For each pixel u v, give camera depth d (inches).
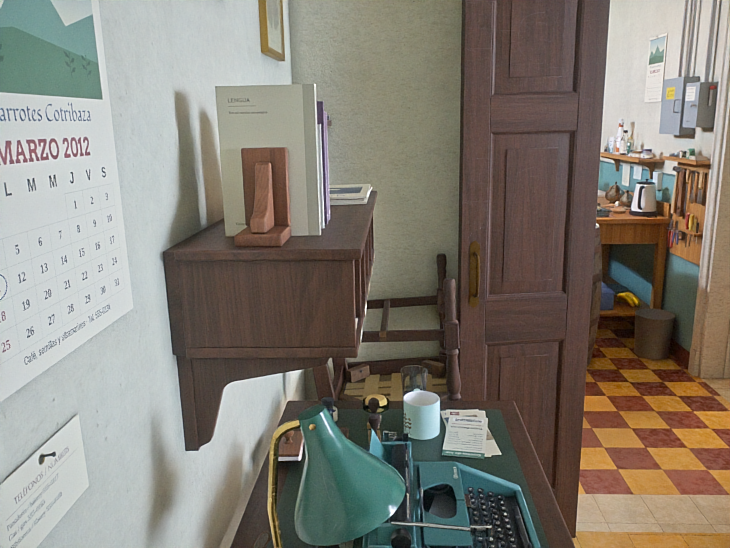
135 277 32.79
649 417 130.99
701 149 148.72
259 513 51.12
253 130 38.62
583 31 76.75
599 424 128.44
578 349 86.42
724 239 142.42
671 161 165.04
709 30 140.99
